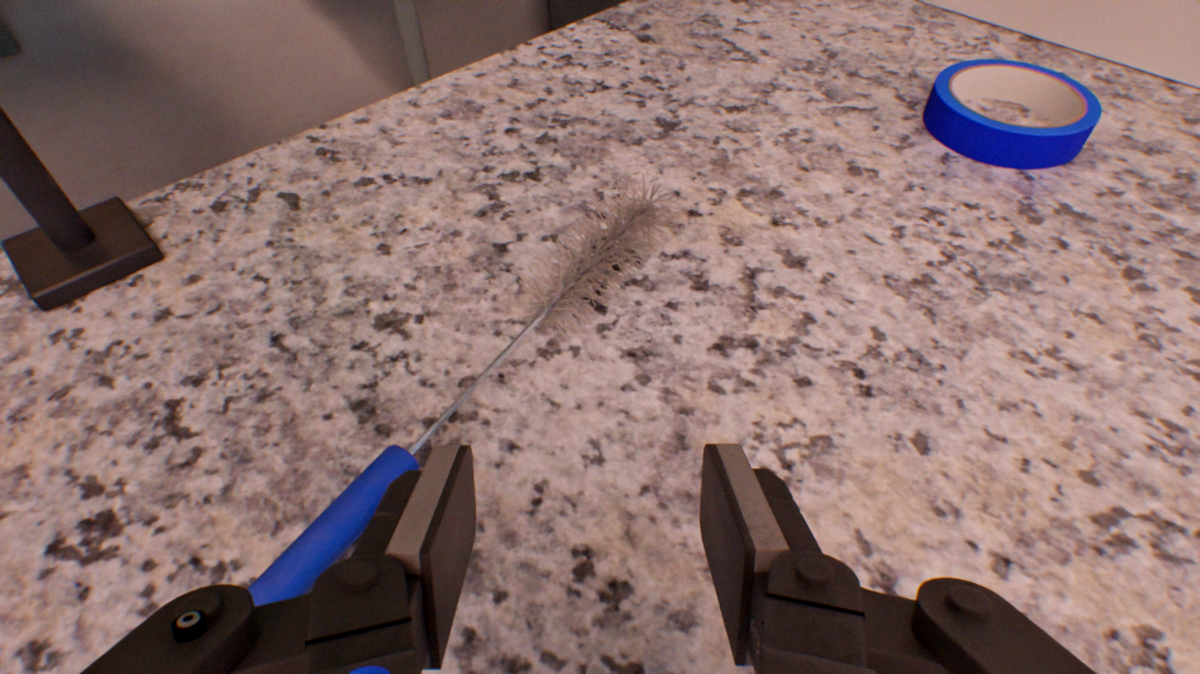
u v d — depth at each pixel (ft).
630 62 1.696
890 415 0.968
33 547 0.844
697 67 1.676
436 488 0.379
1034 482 0.894
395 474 0.831
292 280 1.167
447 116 1.528
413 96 1.589
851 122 1.498
